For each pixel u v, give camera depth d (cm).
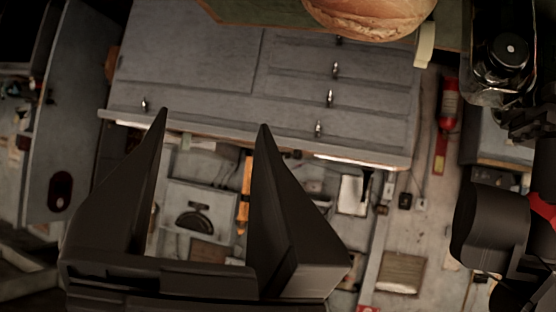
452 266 239.6
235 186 284.1
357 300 254.8
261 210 15.2
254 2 48.8
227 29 179.4
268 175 14.8
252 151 253.6
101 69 306.3
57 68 253.7
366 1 29.9
